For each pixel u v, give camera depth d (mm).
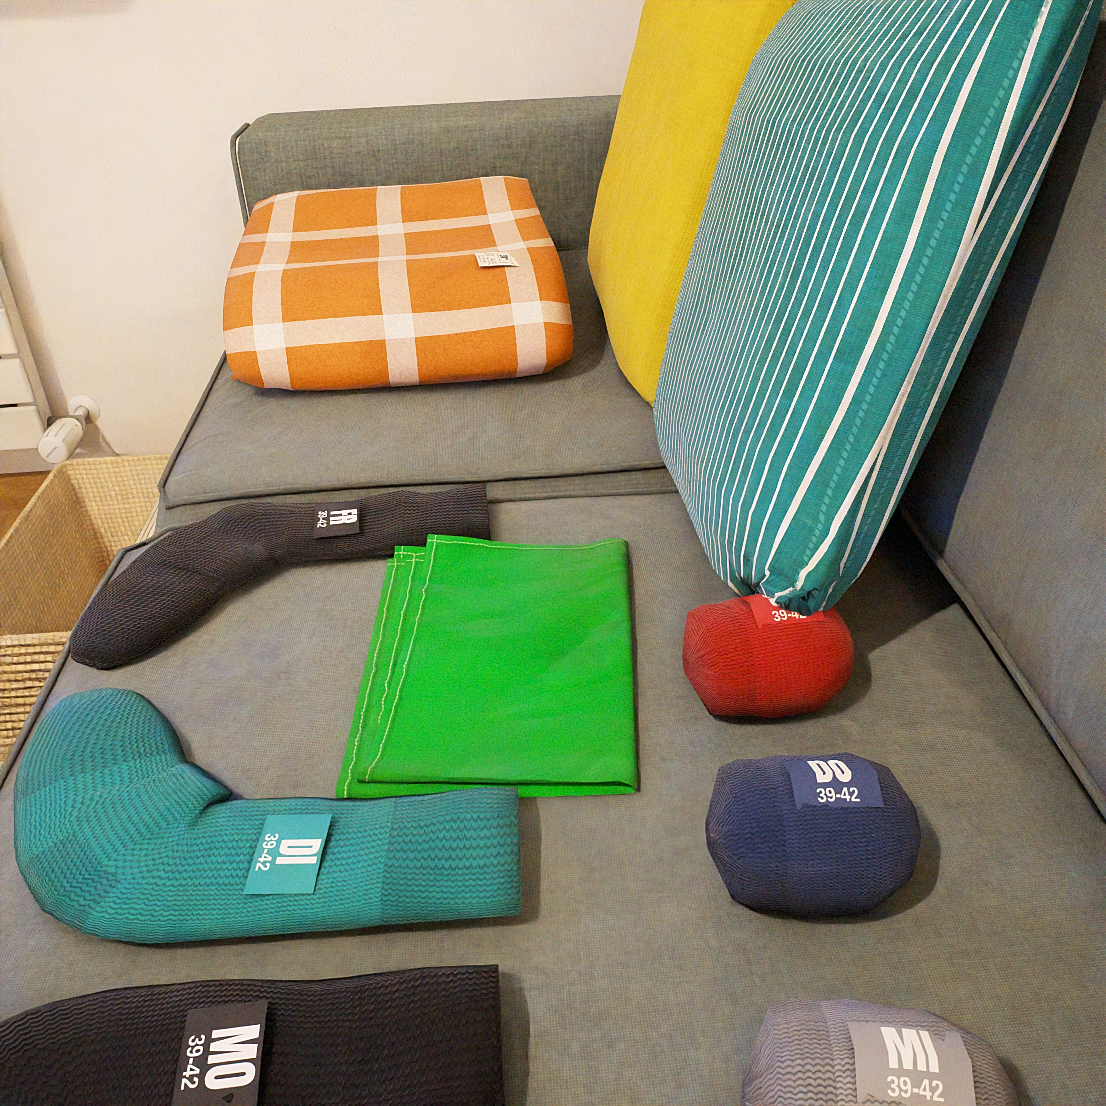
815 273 485
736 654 499
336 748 524
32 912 442
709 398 581
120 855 448
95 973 414
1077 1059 368
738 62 712
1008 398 502
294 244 983
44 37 1264
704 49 741
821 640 506
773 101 561
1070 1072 364
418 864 437
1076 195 453
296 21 1274
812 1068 317
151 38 1273
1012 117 416
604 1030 389
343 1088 361
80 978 412
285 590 640
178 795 478
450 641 586
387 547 659
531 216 1010
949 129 426
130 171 1359
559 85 1336
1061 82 414
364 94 1326
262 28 1276
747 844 404
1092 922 417
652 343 816
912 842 409
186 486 779
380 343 863
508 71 1322
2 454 1572
